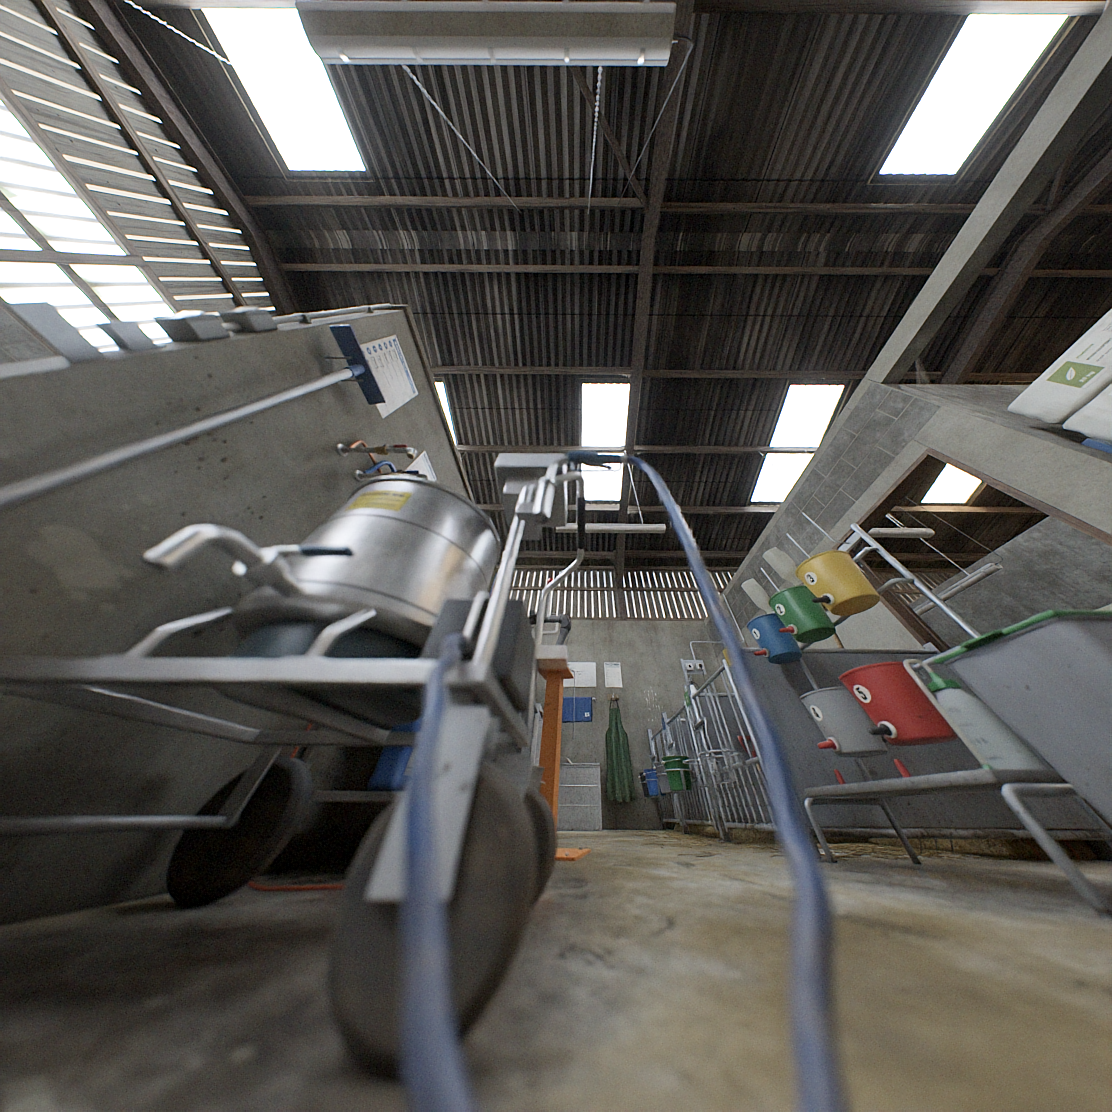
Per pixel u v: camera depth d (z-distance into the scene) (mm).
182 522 693
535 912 570
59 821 435
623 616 5670
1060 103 1458
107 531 584
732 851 1474
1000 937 471
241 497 814
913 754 1524
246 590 828
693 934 473
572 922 520
